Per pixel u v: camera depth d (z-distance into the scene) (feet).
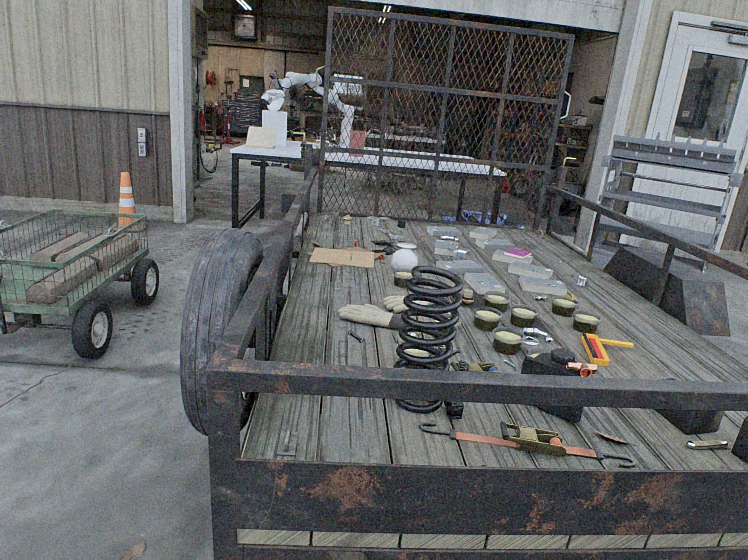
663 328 5.835
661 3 12.885
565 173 9.949
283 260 6.424
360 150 9.805
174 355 7.130
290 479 2.496
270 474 2.479
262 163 14.571
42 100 12.879
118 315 8.187
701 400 2.476
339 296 5.909
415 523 2.640
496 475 2.559
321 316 5.299
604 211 7.957
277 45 42.874
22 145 13.269
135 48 12.656
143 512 4.412
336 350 4.613
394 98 44.933
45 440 5.161
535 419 3.820
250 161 28.896
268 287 3.448
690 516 2.749
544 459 3.369
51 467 4.803
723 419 4.023
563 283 6.835
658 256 7.421
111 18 12.373
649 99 13.785
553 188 9.949
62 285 6.509
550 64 30.439
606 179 9.970
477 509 2.631
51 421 5.465
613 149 9.682
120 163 13.601
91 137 13.324
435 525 2.653
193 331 3.222
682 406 2.481
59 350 6.938
